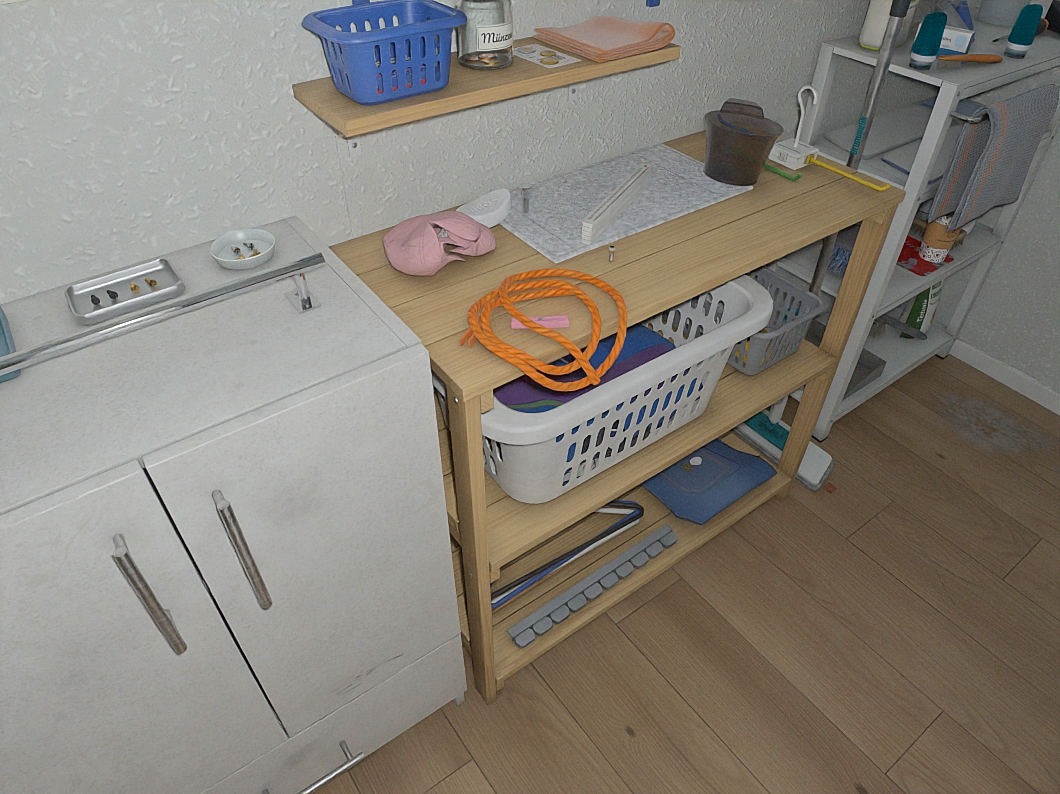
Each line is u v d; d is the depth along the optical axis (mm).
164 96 799
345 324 787
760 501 1612
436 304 923
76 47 723
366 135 975
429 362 767
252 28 815
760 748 1283
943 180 1400
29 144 745
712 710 1336
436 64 937
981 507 1712
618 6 1104
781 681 1380
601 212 1034
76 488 608
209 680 837
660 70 1232
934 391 2033
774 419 1829
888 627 1469
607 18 1052
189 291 833
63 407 681
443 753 1272
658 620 1478
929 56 1291
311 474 753
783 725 1315
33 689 684
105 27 729
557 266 996
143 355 743
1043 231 1821
